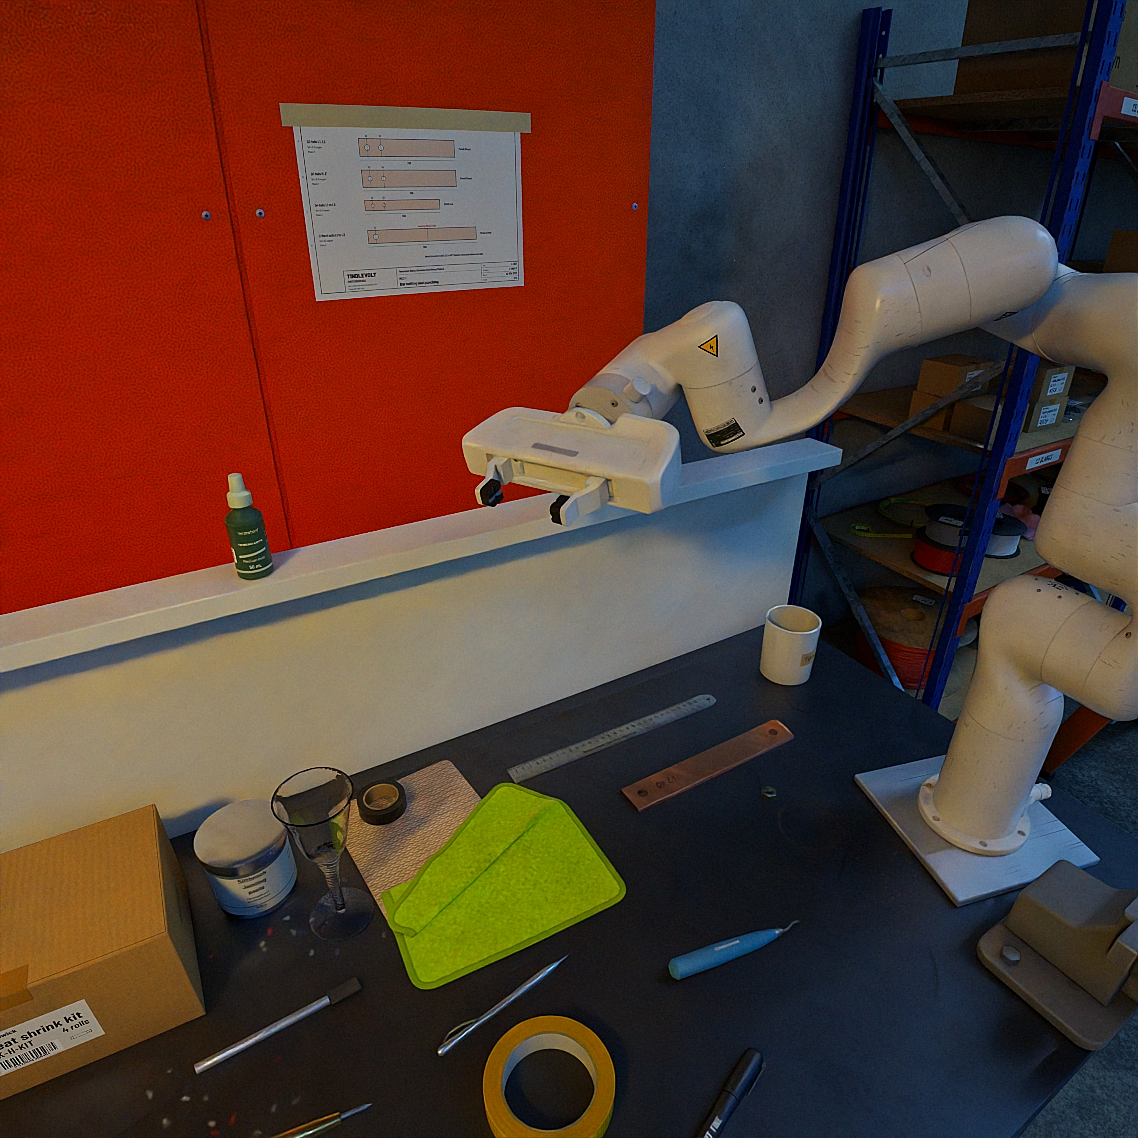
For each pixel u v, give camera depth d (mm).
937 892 749
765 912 732
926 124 1837
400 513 1074
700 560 1082
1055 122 1691
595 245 1058
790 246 1831
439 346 1000
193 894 746
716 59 1515
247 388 893
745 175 1674
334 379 945
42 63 665
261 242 835
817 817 847
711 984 663
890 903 739
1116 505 617
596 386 637
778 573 1194
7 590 841
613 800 874
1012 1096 565
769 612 1083
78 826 748
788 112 1662
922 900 741
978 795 768
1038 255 558
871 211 1926
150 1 688
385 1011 639
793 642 1038
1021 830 796
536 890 756
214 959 680
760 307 1862
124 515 878
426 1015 636
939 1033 615
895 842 811
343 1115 554
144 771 763
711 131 1581
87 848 651
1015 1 1423
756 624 1219
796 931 712
